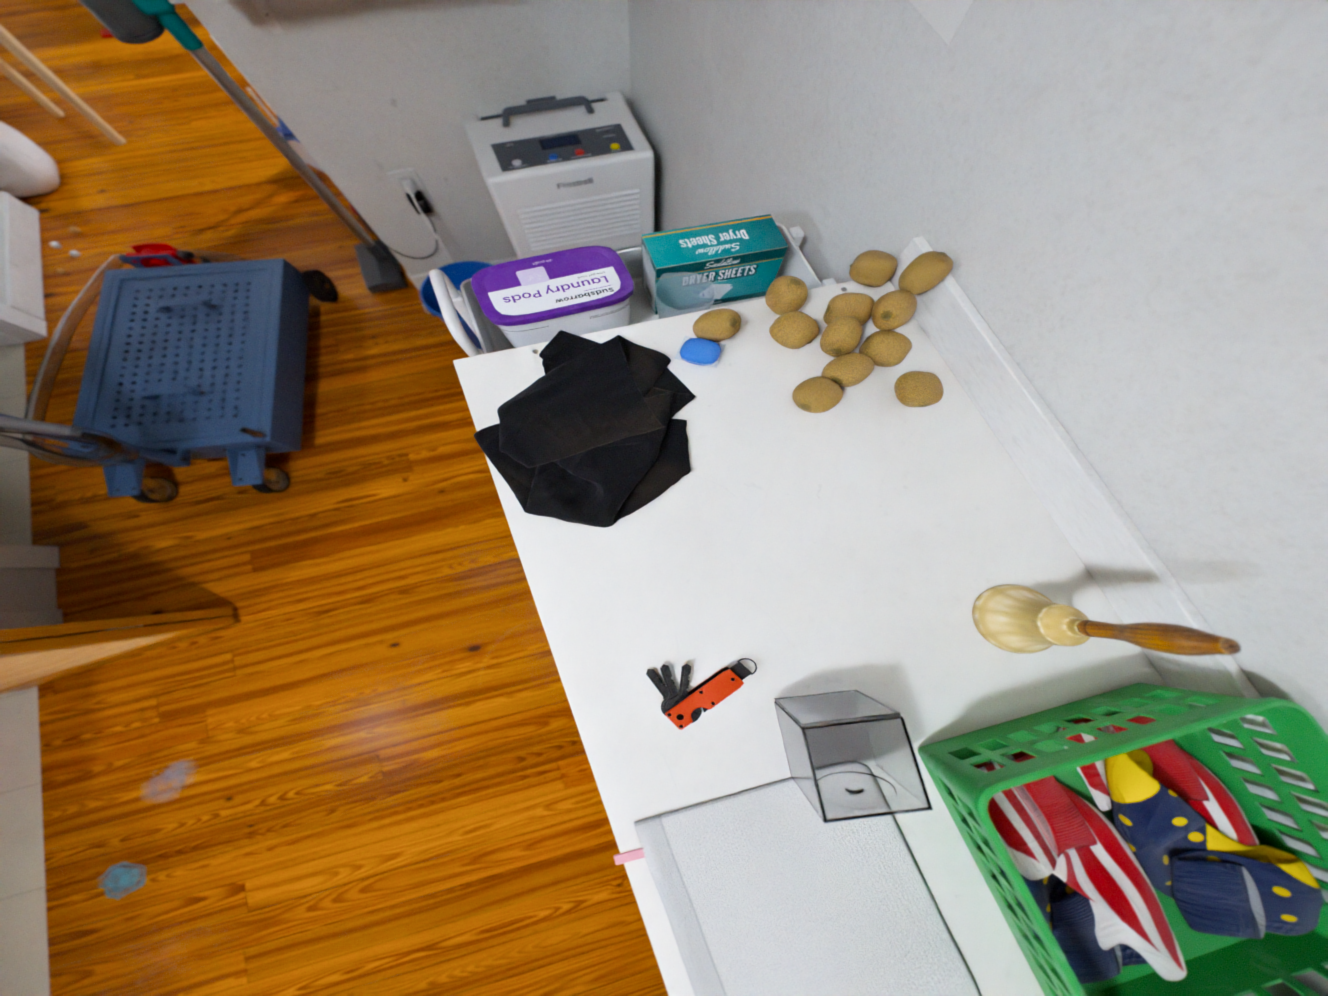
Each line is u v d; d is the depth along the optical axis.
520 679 1.214
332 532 1.319
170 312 1.320
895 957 0.340
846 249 0.587
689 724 0.374
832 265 0.627
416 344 1.502
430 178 1.171
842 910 0.349
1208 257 0.280
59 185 1.672
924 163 0.436
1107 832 0.345
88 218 1.631
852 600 0.419
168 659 1.215
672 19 0.770
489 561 1.302
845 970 0.335
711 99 0.753
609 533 0.434
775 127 0.625
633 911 1.072
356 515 1.335
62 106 1.786
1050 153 0.337
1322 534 0.281
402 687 1.204
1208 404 0.308
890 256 0.486
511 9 0.876
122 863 1.084
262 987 1.022
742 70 0.644
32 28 1.911
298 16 0.814
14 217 1.545
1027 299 0.395
